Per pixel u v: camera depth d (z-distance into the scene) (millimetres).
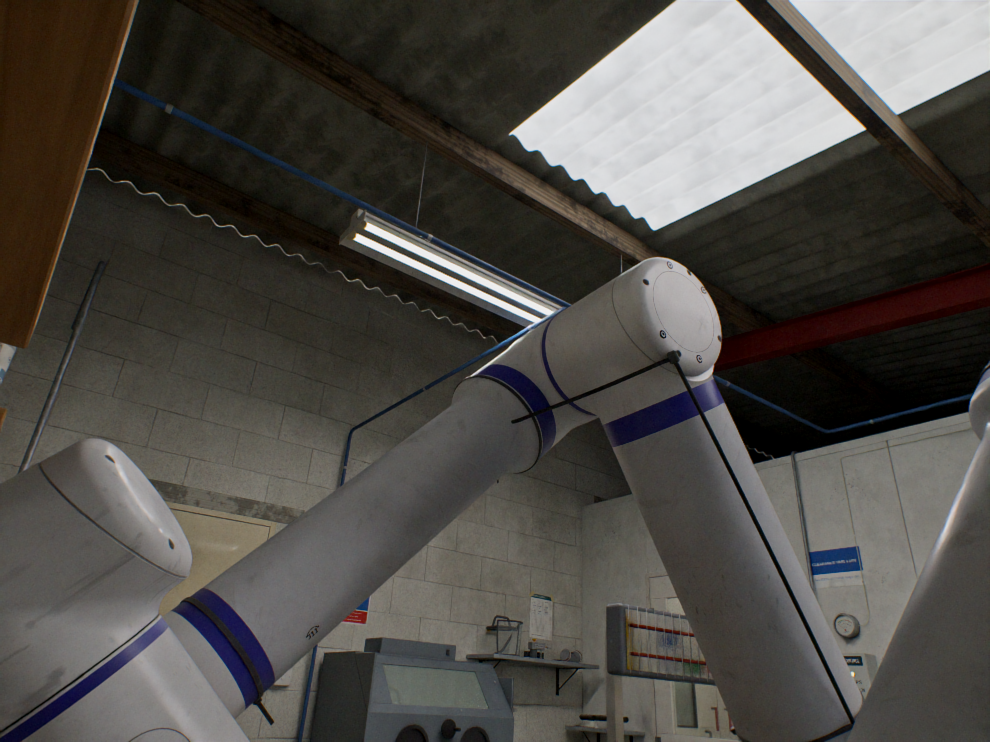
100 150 3455
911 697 364
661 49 2589
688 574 685
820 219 3503
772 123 2925
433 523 653
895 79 2594
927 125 2784
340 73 2791
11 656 327
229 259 4259
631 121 3017
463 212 3830
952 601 382
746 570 660
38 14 291
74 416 3461
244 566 558
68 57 310
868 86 2616
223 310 4127
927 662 370
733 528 665
